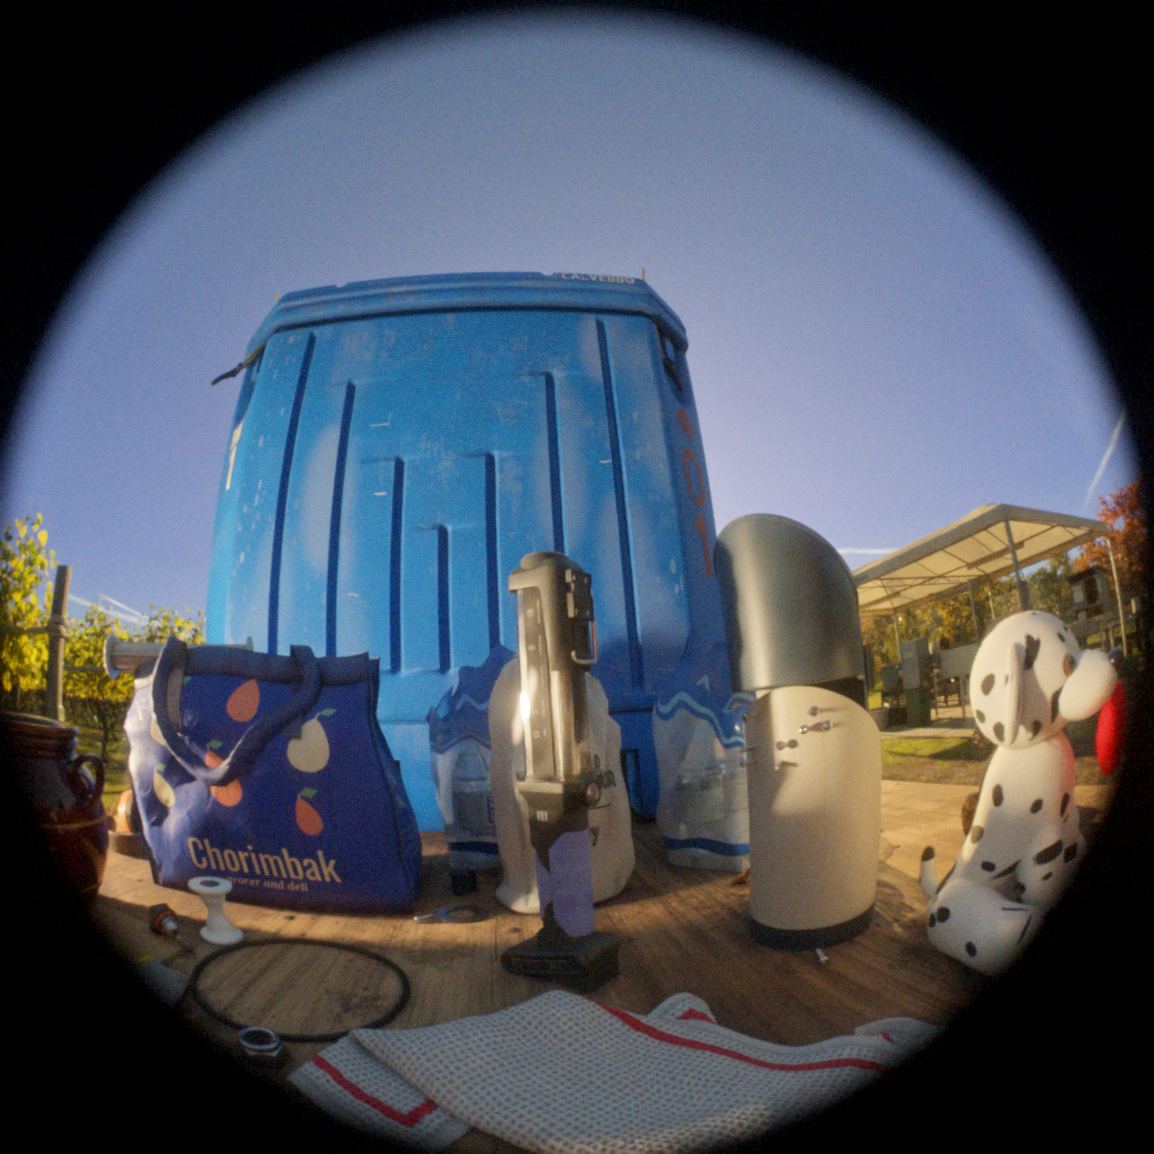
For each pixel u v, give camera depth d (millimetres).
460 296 1094
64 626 2124
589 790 360
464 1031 212
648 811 923
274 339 1031
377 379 1035
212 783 443
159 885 400
